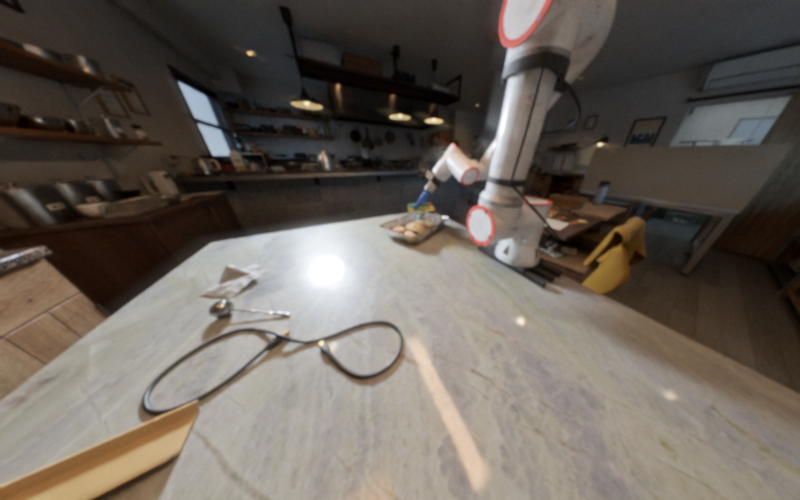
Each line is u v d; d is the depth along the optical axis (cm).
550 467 19.7
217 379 27.4
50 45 86.3
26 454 19.0
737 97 205.5
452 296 45.6
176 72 178.2
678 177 169.7
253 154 283.0
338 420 23.4
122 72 122.4
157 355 30.4
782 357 100.6
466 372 29.1
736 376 28.0
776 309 136.0
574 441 21.6
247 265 57.6
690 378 27.9
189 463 19.4
